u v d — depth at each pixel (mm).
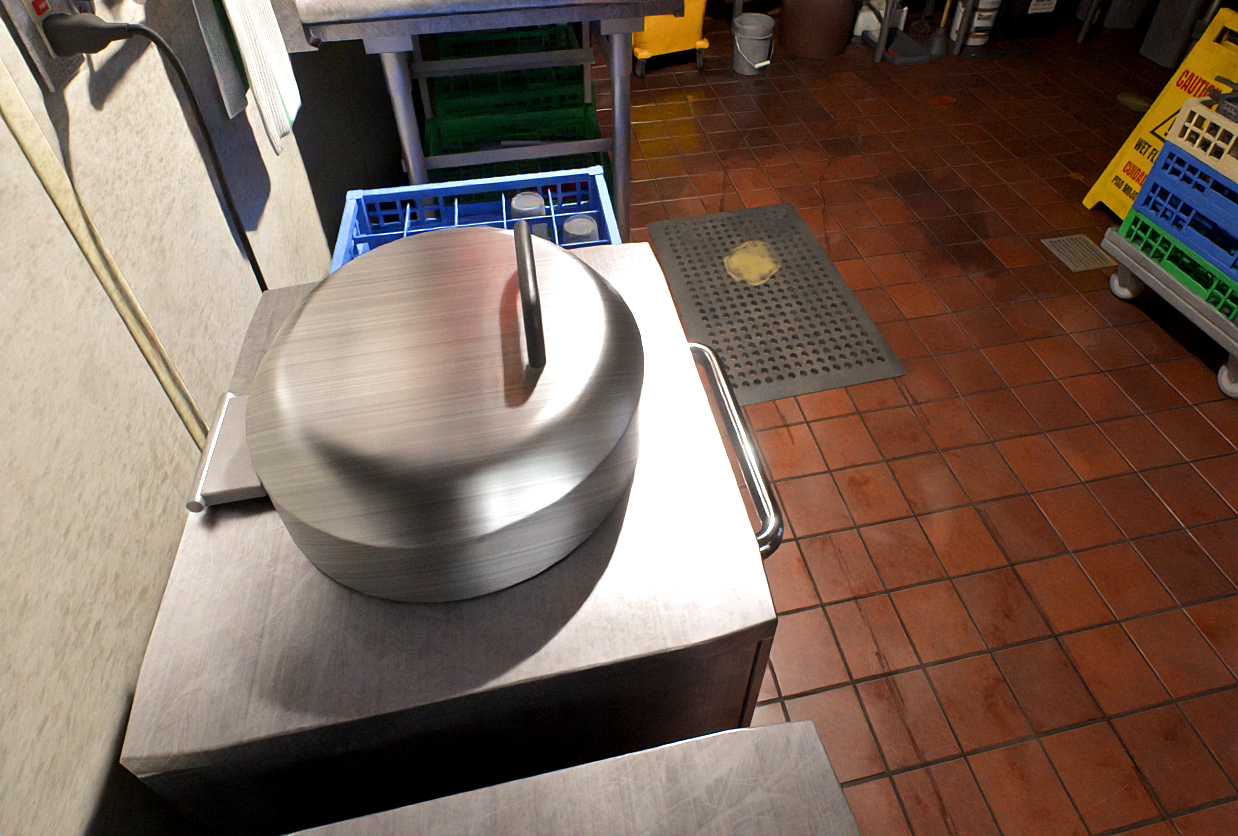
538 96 1998
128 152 681
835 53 3486
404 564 434
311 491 433
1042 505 1611
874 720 1281
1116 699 1305
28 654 480
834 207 2512
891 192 2582
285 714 415
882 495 1632
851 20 3444
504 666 435
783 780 389
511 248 581
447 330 505
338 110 1565
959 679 1333
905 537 1552
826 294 2140
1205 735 1261
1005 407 1825
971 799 1190
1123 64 3416
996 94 3179
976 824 1165
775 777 391
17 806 456
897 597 1451
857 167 2714
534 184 1275
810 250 2310
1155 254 2018
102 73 652
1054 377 1905
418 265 564
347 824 375
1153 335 2021
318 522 431
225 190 677
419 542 422
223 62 832
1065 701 1303
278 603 465
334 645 445
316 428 444
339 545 433
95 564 561
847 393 1866
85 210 599
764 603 464
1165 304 2120
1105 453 1717
